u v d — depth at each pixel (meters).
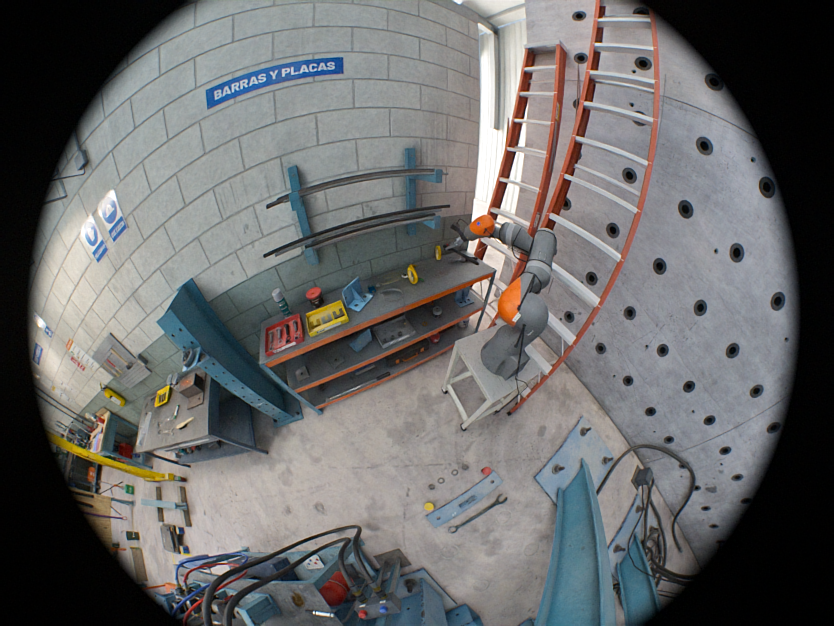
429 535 0.716
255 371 1.179
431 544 0.652
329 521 0.744
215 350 0.731
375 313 1.075
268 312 1.060
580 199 0.967
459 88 0.590
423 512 0.872
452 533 0.715
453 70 0.471
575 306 1.432
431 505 0.856
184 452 0.538
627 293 0.862
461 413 1.286
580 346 1.470
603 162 0.593
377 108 0.587
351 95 0.471
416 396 1.599
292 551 0.425
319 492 0.924
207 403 0.667
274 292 0.926
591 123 0.453
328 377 1.183
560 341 1.717
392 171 0.792
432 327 1.469
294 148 0.559
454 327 1.932
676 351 0.429
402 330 1.449
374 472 1.115
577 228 0.727
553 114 0.554
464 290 1.629
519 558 0.410
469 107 0.723
